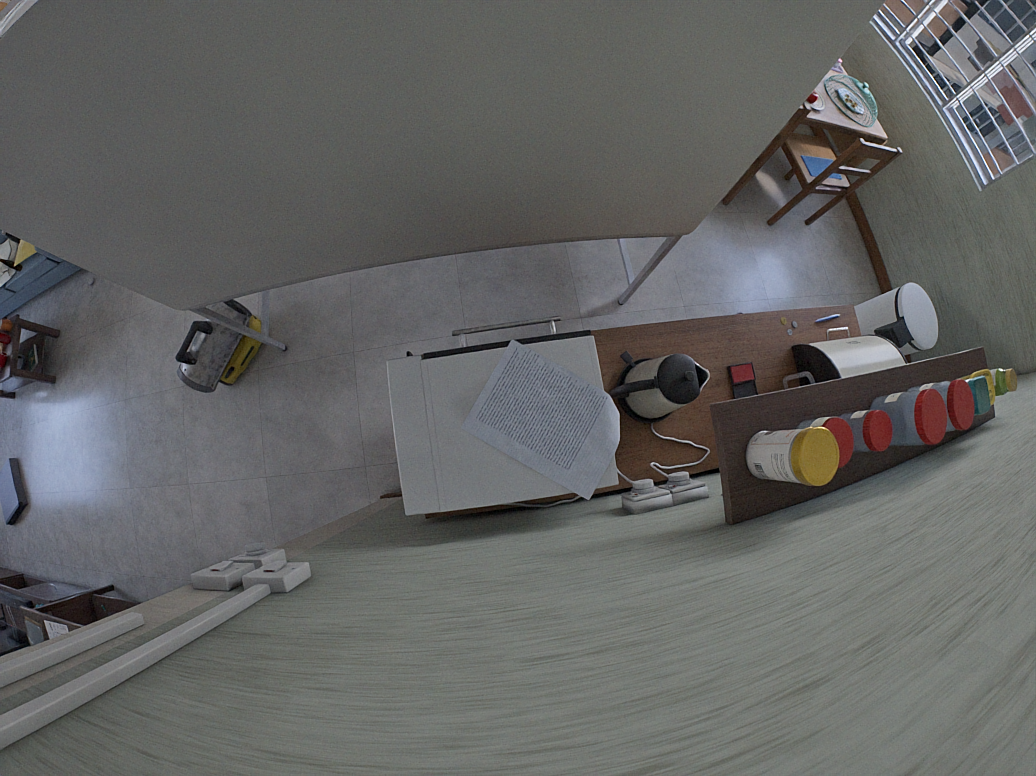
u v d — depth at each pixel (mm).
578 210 999
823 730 121
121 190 531
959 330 1374
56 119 302
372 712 224
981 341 1225
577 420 759
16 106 229
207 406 1890
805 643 203
